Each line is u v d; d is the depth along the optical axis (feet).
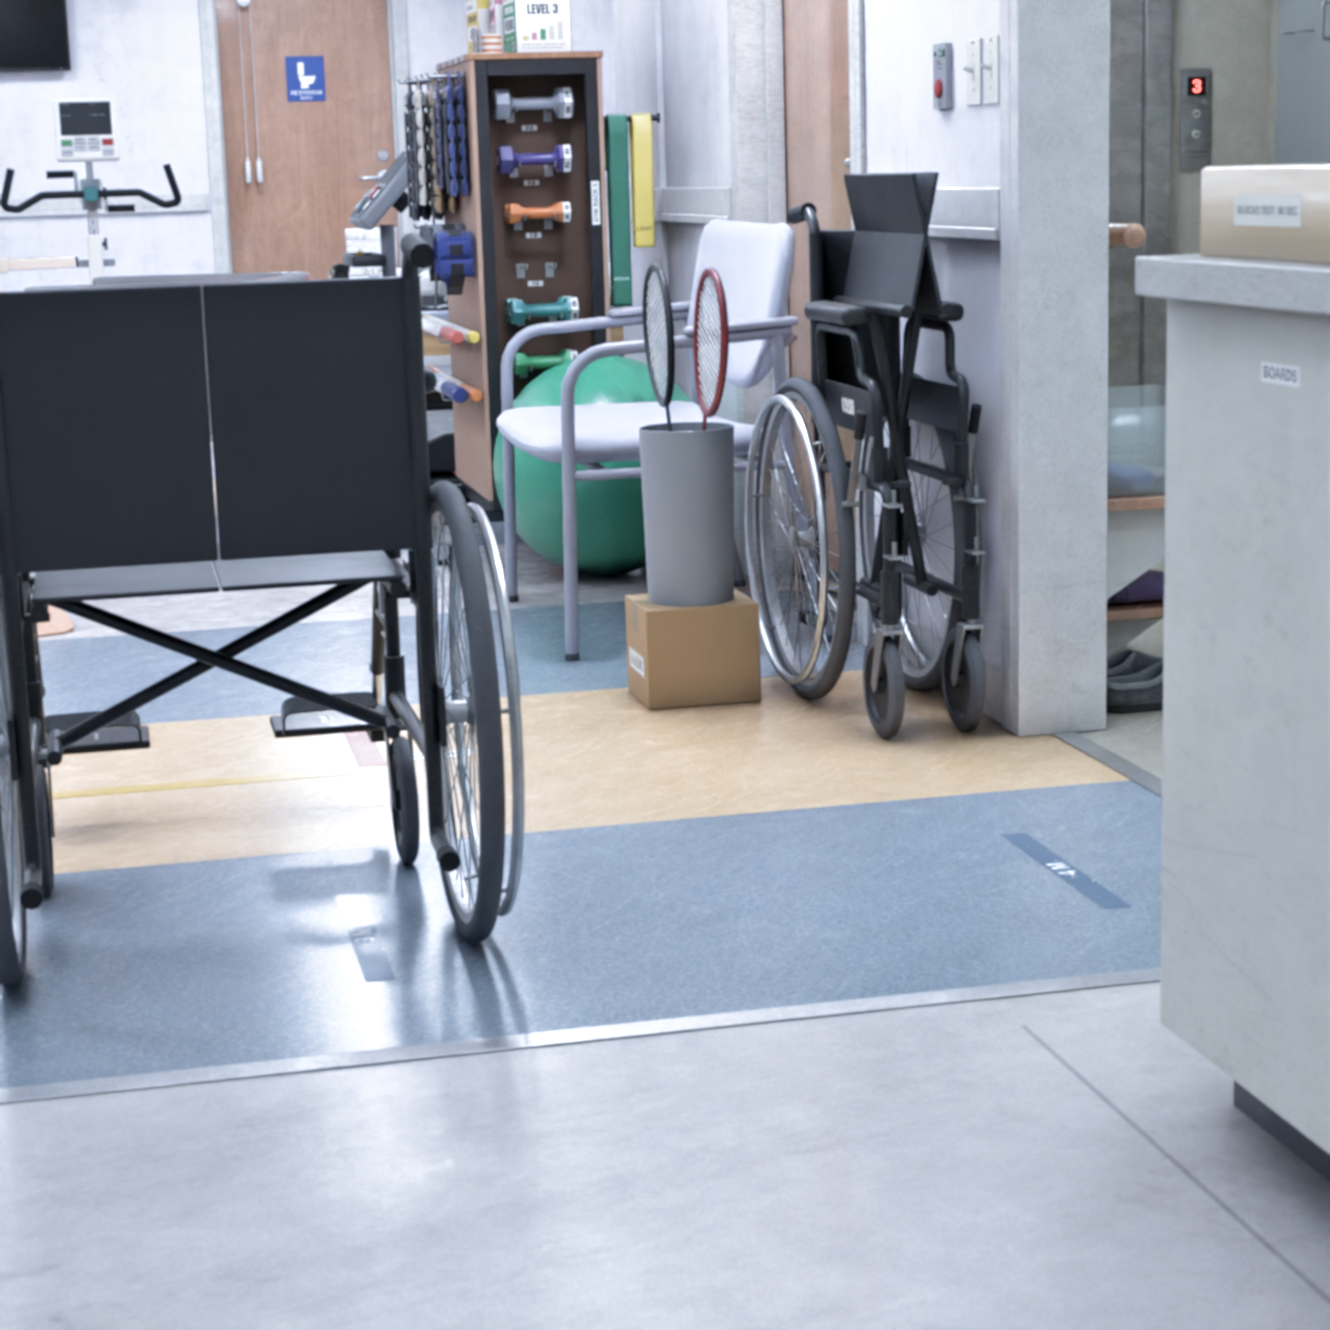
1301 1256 7.499
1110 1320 7.124
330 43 42.631
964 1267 7.494
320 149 42.921
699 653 15.361
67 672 17.117
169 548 10.348
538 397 19.888
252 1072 9.290
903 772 13.596
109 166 41.933
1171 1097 8.794
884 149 16.100
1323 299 6.833
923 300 14.137
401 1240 7.805
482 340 20.986
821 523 14.524
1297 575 7.342
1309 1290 7.274
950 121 14.836
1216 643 7.919
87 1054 9.566
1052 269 13.858
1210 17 24.557
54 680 16.853
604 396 19.684
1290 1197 7.924
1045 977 10.123
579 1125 8.703
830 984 10.118
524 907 11.308
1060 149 13.740
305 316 10.296
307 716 13.261
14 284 41.945
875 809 12.836
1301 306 6.961
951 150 14.856
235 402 10.297
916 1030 9.551
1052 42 13.617
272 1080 9.229
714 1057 9.328
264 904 11.480
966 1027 9.568
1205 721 8.042
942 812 12.736
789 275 16.941
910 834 12.338
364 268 32.927
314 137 42.862
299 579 10.613
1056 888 11.351
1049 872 11.609
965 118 14.580
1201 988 8.223
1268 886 7.680
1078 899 11.173
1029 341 13.906
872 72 16.229
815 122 18.773
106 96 41.715
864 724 14.788
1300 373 7.232
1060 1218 7.819
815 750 14.169
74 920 11.320
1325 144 23.026
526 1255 7.670
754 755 14.094
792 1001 9.926
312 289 10.282
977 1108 8.747
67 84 41.542
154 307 10.155
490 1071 9.253
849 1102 8.839
